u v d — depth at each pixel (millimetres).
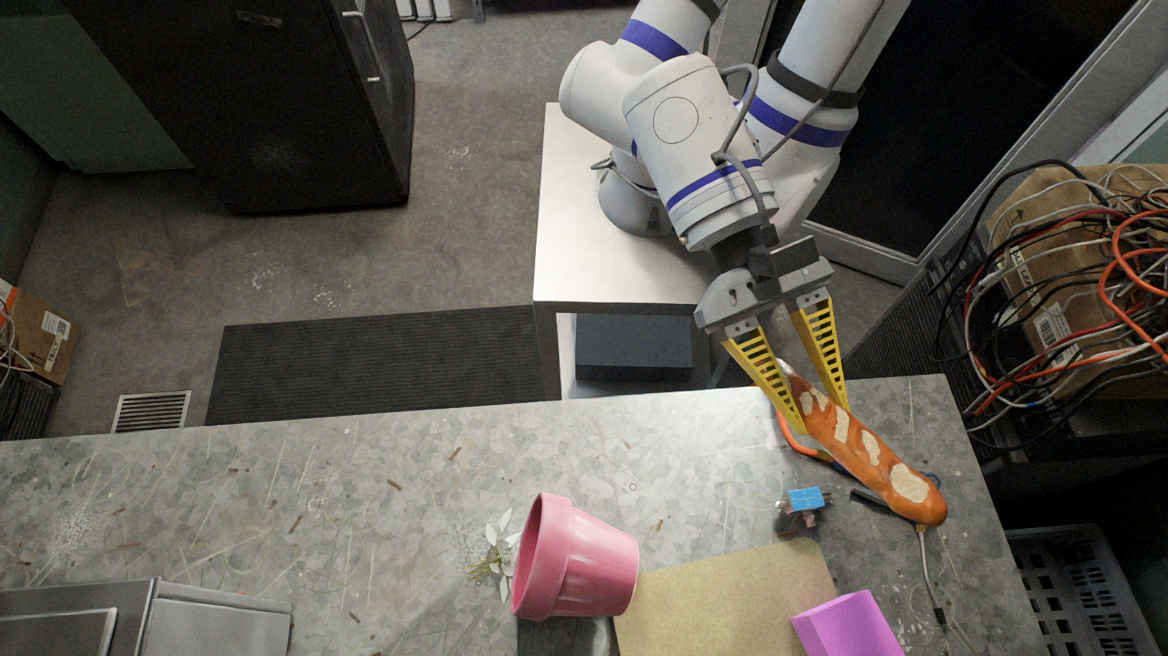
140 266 2073
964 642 788
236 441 927
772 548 838
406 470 901
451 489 888
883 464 525
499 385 1850
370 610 820
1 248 2008
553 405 940
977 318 1255
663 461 899
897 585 819
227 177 1960
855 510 862
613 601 737
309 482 897
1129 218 967
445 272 2036
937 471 884
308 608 823
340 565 846
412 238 2099
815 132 874
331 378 1873
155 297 2018
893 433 910
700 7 731
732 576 824
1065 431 1068
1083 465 1211
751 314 615
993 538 843
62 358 1890
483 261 2052
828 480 881
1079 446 1107
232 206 2081
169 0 1444
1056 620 1457
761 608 806
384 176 2001
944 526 851
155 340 1949
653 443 911
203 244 2107
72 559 858
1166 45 1155
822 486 878
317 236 2112
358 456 912
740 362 617
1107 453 1169
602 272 1164
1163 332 914
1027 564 1435
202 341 1943
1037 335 1108
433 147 2277
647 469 894
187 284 2038
